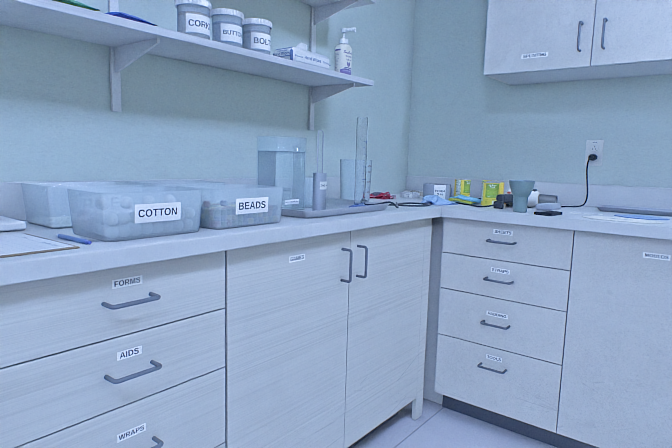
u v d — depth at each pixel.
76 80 1.365
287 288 1.383
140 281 1.028
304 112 2.095
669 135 2.043
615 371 1.694
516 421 2.012
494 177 2.509
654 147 2.078
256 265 1.282
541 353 1.843
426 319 2.080
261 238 1.239
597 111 2.198
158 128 1.574
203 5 1.385
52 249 0.900
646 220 1.687
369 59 2.419
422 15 2.676
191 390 1.159
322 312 1.518
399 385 1.949
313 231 1.394
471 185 2.565
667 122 2.043
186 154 1.664
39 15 1.112
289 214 1.526
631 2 1.804
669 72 1.984
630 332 1.656
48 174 1.334
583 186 2.239
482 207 2.046
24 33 1.256
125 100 1.480
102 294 0.967
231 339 1.240
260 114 1.903
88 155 1.411
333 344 1.579
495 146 2.492
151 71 1.536
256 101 1.881
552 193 2.324
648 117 2.082
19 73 1.256
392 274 1.822
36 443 0.899
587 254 1.717
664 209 1.984
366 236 1.664
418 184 2.754
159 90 1.563
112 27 1.200
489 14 2.124
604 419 1.729
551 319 1.810
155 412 1.089
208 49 1.418
